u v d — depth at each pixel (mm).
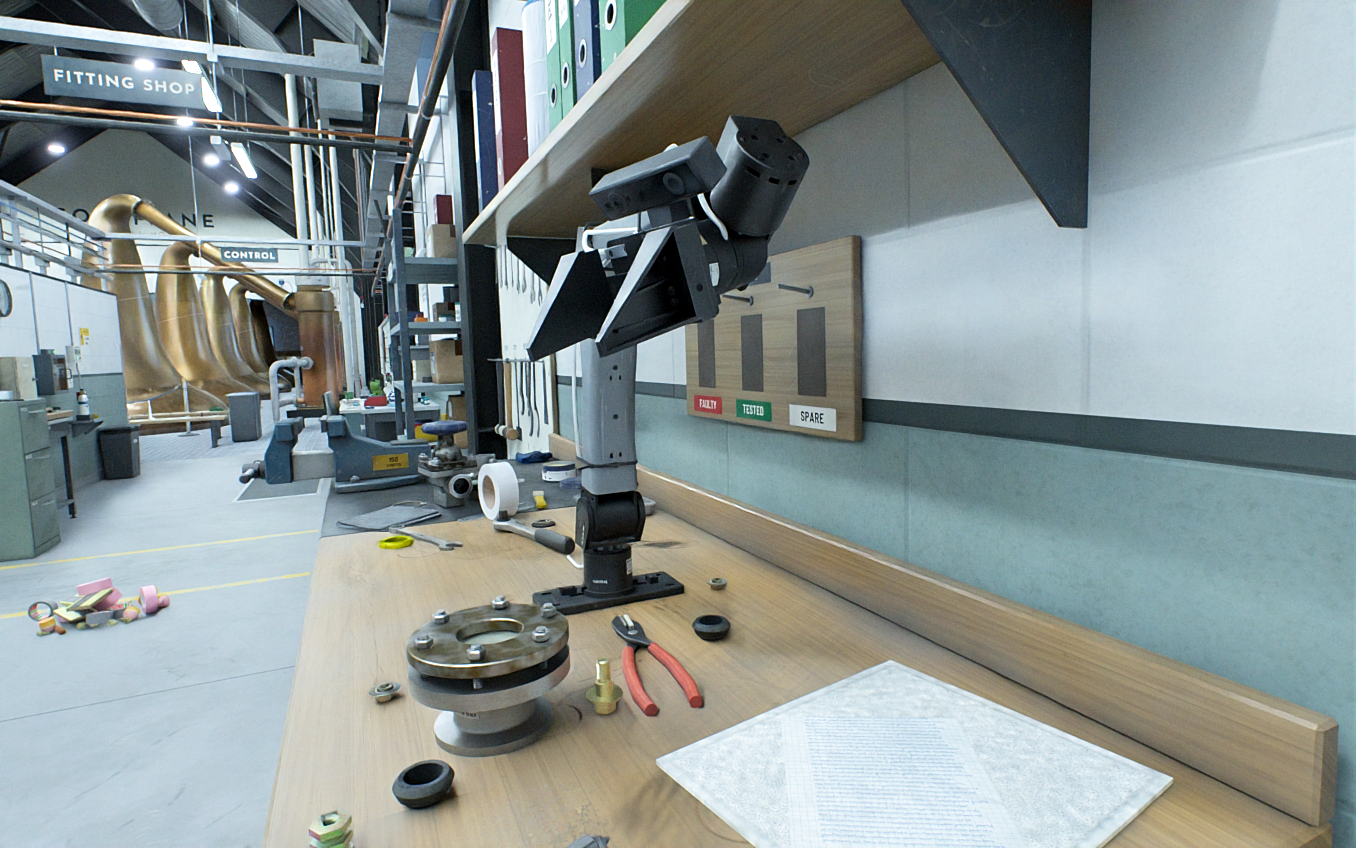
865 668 711
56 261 6883
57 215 7097
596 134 969
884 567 829
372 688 678
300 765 570
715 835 473
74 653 3051
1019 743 563
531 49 1165
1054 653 629
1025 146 580
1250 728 491
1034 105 581
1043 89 584
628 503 895
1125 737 575
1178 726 536
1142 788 503
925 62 753
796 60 738
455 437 3252
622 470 880
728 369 1195
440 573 1064
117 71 3412
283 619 3380
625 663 713
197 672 2826
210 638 3172
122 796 2026
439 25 3223
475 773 552
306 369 12517
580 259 555
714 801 502
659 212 551
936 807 488
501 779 543
